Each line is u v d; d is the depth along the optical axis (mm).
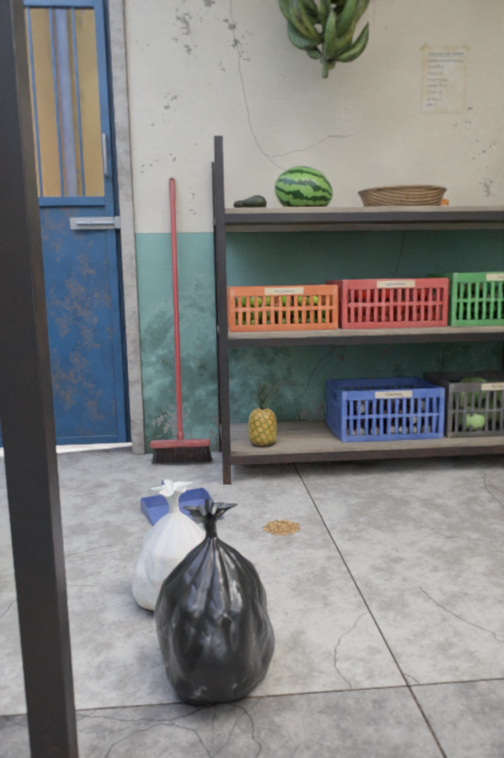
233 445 2476
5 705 1160
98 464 2706
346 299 2390
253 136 2672
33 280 791
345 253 2791
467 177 2782
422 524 1978
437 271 2841
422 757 1015
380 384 2782
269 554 1781
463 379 2719
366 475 2485
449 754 1020
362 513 2081
